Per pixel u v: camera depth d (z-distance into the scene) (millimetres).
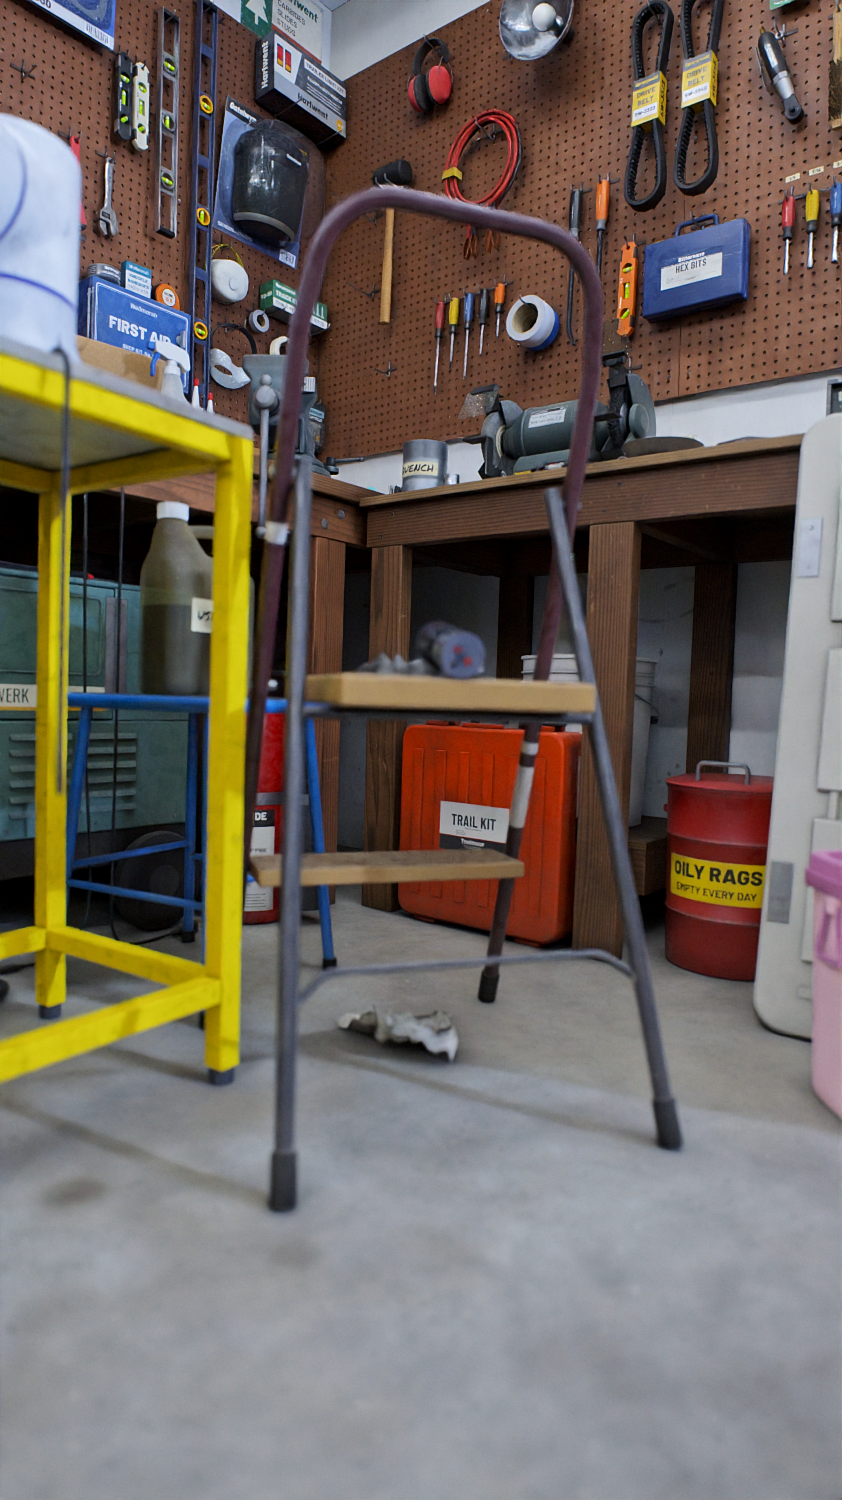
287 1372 612
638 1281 726
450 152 2404
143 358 1944
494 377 2403
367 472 2735
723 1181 887
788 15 1886
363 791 2774
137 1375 602
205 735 1272
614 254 2170
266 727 1819
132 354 1925
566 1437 562
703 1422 576
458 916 1837
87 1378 597
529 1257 755
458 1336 655
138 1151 909
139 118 2223
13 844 1557
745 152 1958
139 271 2244
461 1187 865
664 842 1781
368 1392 597
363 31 2709
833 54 1831
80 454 1126
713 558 1961
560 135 2255
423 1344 646
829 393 1716
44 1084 1053
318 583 1931
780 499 1426
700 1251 769
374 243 2665
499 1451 550
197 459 1059
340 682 901
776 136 1914
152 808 1768
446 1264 743
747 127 1953
